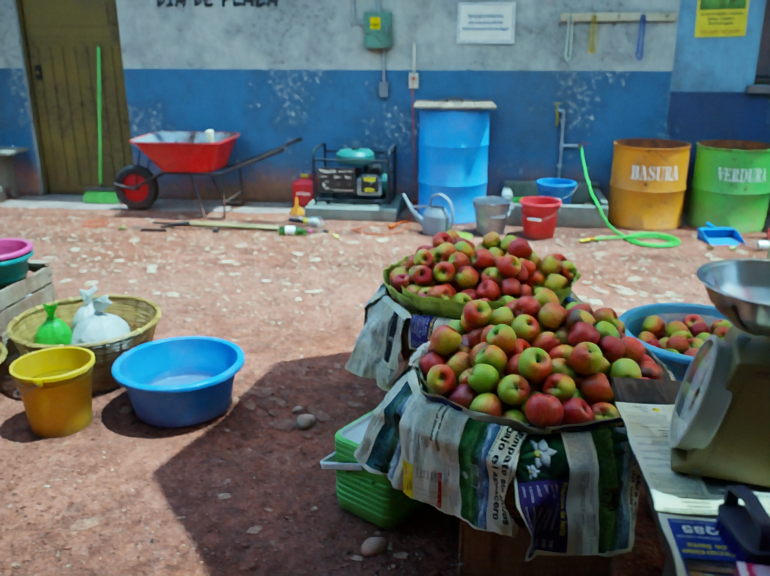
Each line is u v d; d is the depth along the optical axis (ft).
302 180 20.801
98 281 14.907
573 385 5.860
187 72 20.720
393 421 6.589
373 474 7.401
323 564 7.095
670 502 4.098
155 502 8.021
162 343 10.365
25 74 21.445
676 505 4.070
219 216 20.002
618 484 5.571
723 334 8.761
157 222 19.189
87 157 22.120
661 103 19.369
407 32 19.631
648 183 18.146
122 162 22.027
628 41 19.007
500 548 6.276
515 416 5.822
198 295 14.187
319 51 20.081
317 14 19.789
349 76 20.188
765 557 3.513
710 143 19.228
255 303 13.736
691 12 18.606
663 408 5.099
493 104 18.643
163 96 21.020
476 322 6.751
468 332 7.073
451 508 6.097
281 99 20.619
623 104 19.500
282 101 20.634
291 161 21.137
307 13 19.814
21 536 7.493
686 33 18.769
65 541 7.421
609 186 20.209
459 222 19.148
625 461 5.674
